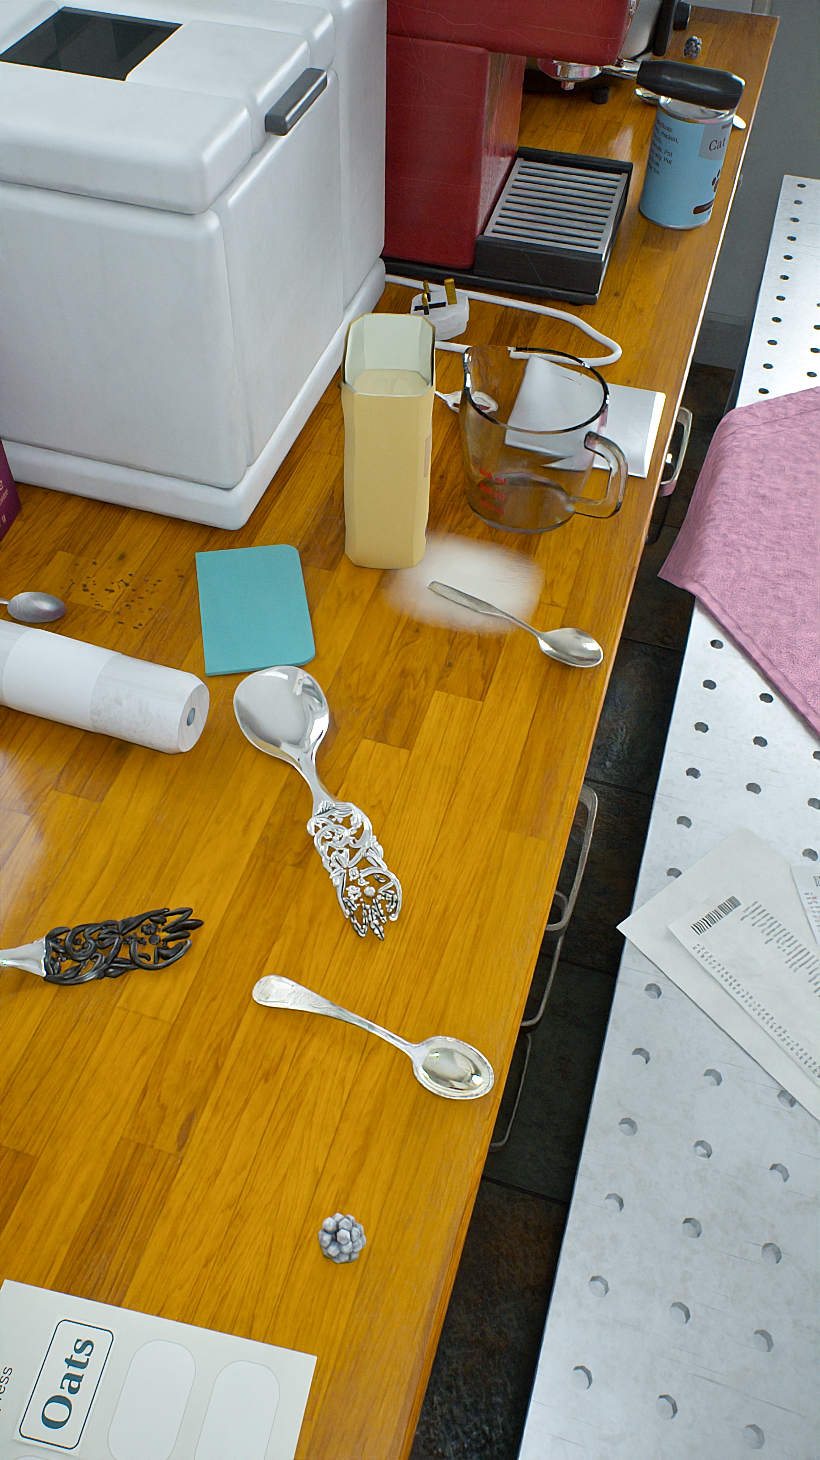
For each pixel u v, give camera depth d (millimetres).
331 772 721
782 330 1371
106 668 699
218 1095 589
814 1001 821
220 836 689
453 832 694
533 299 1073
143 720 690
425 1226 551
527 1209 1430
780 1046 799
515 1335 1341
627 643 2046
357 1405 503
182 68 701
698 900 872
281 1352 515
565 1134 1490
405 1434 497
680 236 1154
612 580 837
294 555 838
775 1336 685
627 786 1847
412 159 996
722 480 1182
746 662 1029
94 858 677
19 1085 590
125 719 693
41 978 628
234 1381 507
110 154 644
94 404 788
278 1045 607
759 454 1211
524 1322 1350
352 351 785
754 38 1479
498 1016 620
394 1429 498
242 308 739
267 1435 494
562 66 974
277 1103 587
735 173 1243
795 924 861
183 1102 586
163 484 830
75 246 695
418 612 811
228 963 636
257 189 716
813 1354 679
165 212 670
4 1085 590
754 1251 715
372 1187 562
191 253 675
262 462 851
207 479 809
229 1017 616
